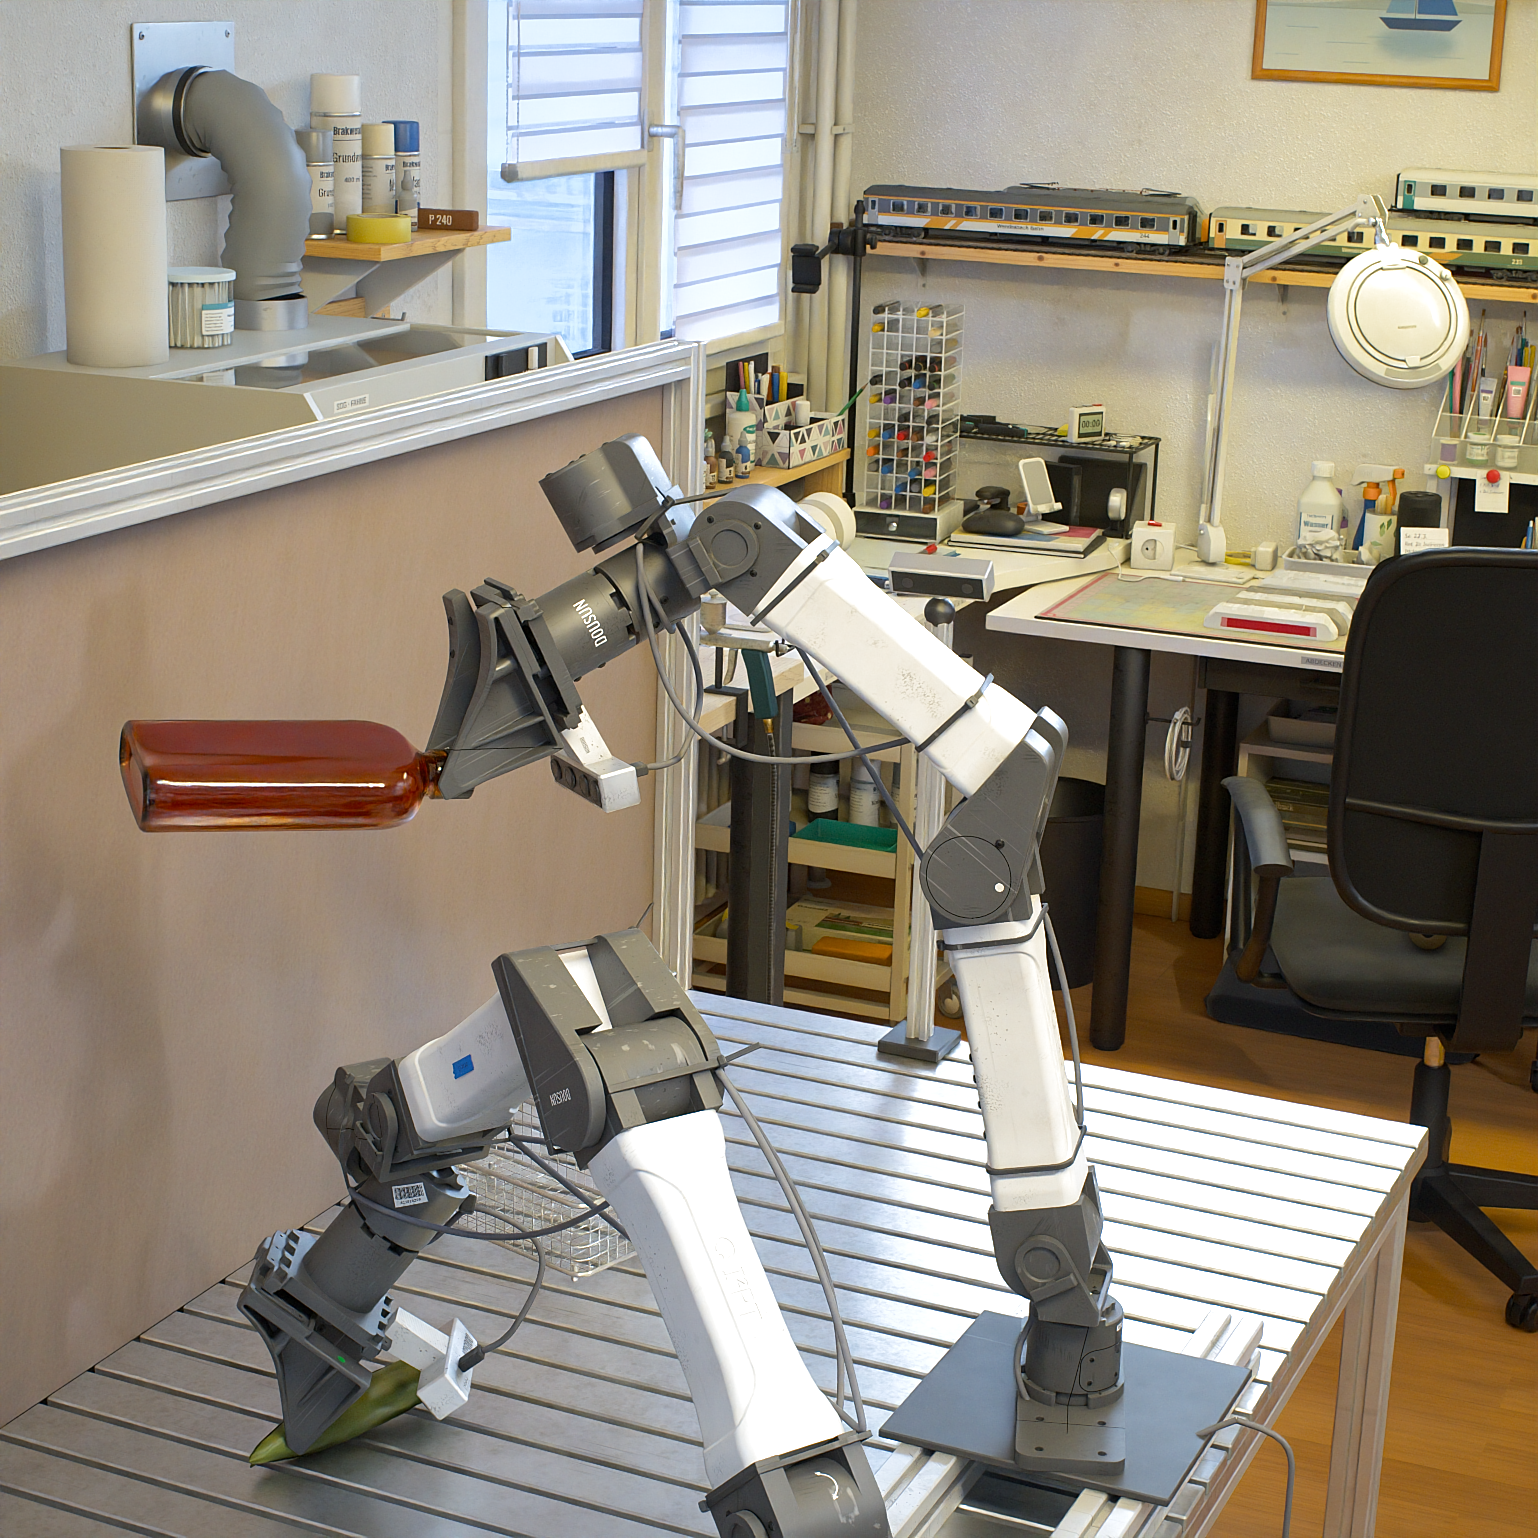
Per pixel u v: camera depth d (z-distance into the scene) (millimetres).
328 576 2152
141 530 1932
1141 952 5337
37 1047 1907
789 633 1795
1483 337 5043
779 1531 1493
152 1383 1997
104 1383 1991
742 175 4900
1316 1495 3445
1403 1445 3568
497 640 1775
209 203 3531
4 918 1856
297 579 2114
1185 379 5272
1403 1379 3737
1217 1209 2329
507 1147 2411
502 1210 2296
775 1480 1504
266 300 3493
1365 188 5061
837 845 4687
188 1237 2104
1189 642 4596
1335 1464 2571
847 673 1798
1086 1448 1832
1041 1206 1850
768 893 3625
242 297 3430
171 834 2014
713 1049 1621
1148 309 5268
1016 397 5408
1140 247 5089
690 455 2624
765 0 4890
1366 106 5025
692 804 2734
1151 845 5519
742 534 1773
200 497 1938
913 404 5017
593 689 2577
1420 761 3645
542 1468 1899
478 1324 2096
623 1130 1573
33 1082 1908
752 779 4106
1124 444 5148
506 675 1783
